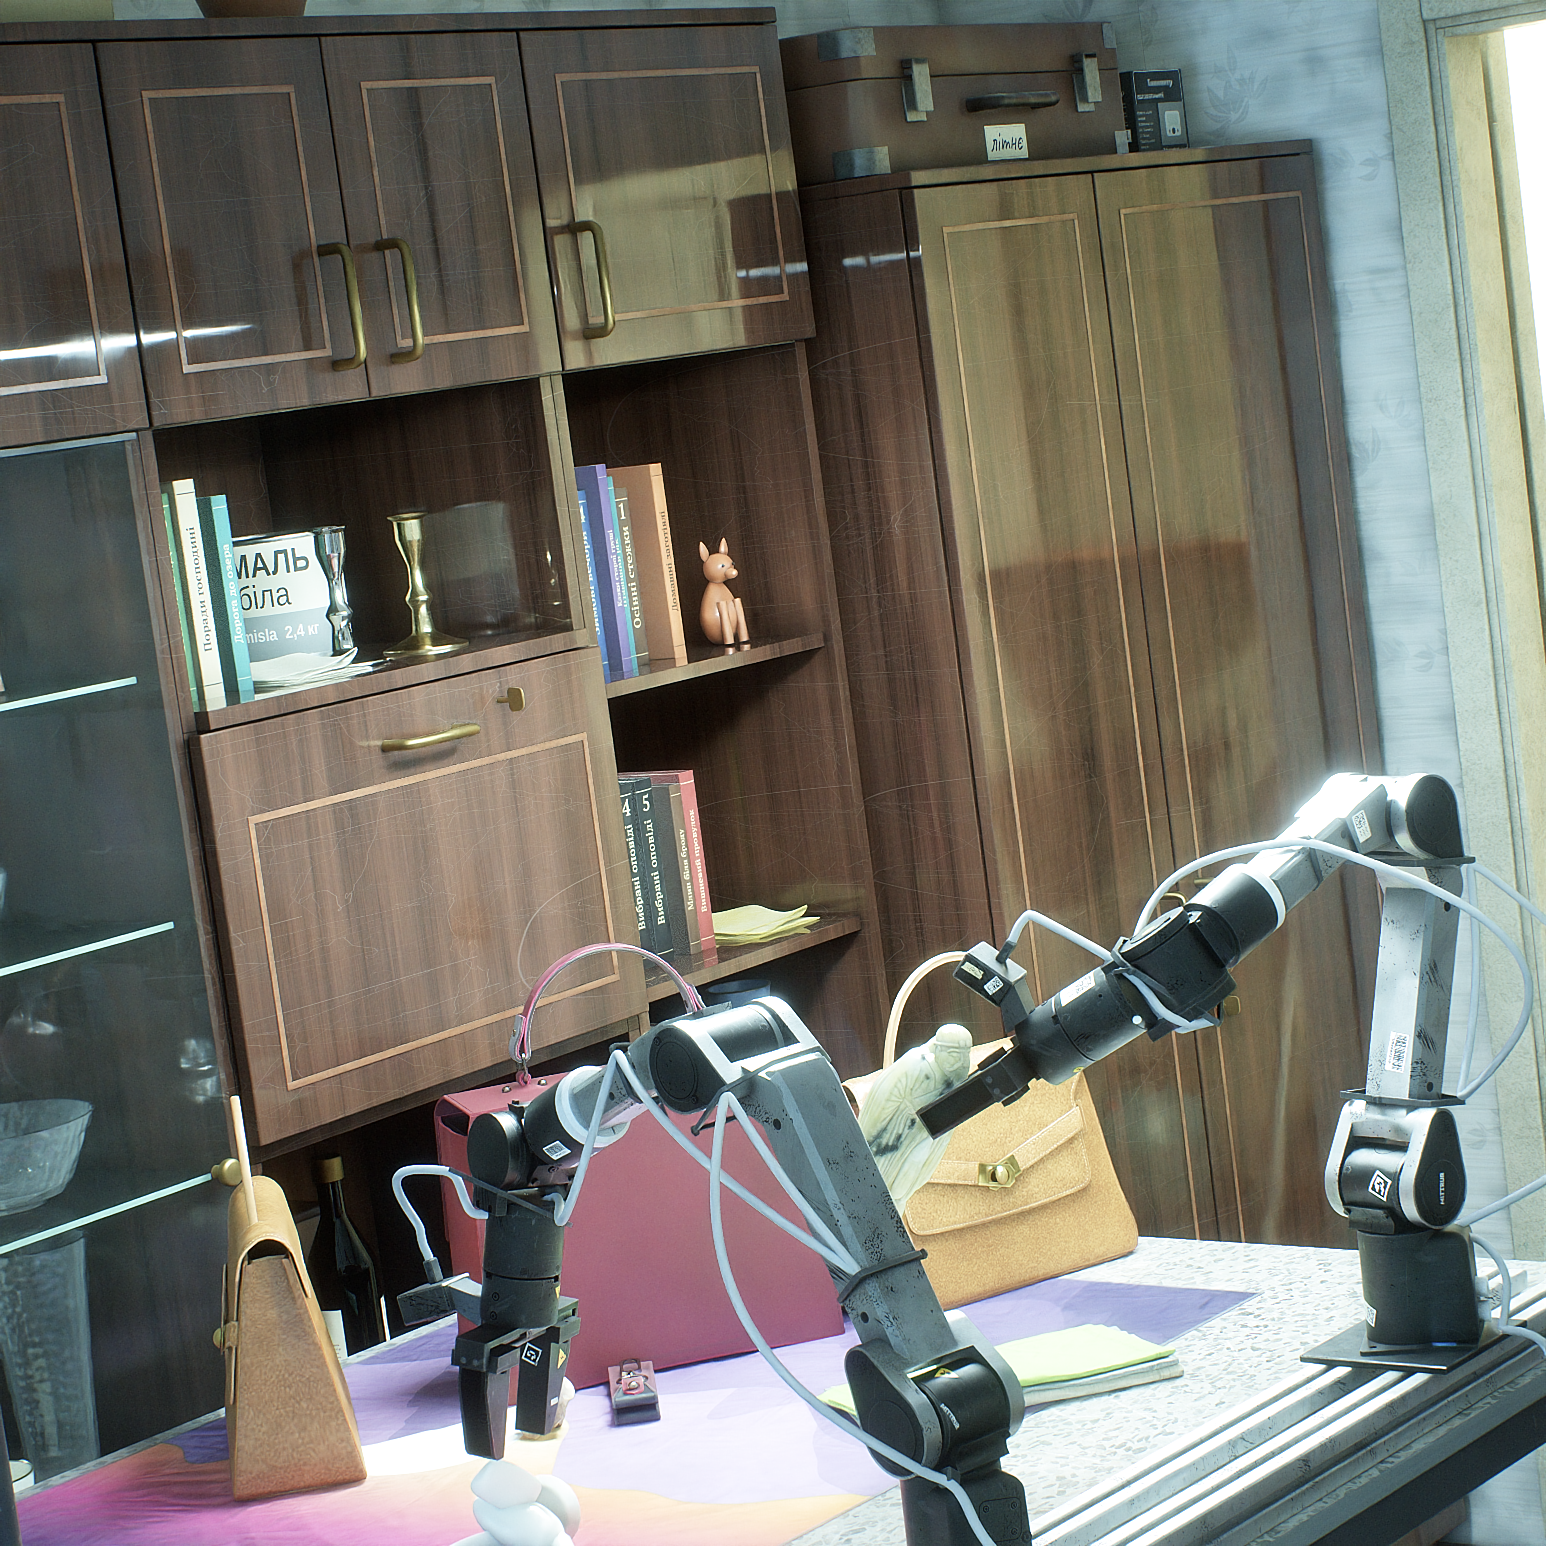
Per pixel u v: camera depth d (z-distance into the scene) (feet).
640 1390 10.251
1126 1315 10.676
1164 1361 9.993
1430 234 15.718
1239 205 15.397
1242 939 9.033
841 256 13.839
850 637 14.116
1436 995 9.484
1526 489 16.111
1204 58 16.263
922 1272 8.112
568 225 12.757
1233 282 15.342
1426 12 15.556
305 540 12.818
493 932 12.354
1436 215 15.687
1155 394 14.848
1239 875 9.113
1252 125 16.178
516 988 12.434
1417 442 15.962
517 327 12.532
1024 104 14.496
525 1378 9.179
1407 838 9.326
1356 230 15.964
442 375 12.243
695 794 13.783
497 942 12.368
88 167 11.071
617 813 12.864
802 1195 8.136
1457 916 9.531
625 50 13.021
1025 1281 11.120
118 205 11.173
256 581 12.777
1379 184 15.861
